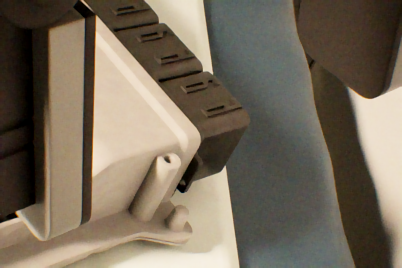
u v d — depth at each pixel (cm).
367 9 18.0
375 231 57.1
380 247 56.2
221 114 43.9
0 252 38.7
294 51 58.4
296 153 52.0
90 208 15.4
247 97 53.6
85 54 13.7
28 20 12.7
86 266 40.9
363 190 59.4
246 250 45.6
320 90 67.8
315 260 47.0
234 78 54.4
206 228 45.0
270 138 51.9
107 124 40.7
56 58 13.4
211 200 46.4
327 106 66.3
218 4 58.6
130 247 42.5
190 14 56.0
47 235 15.3
